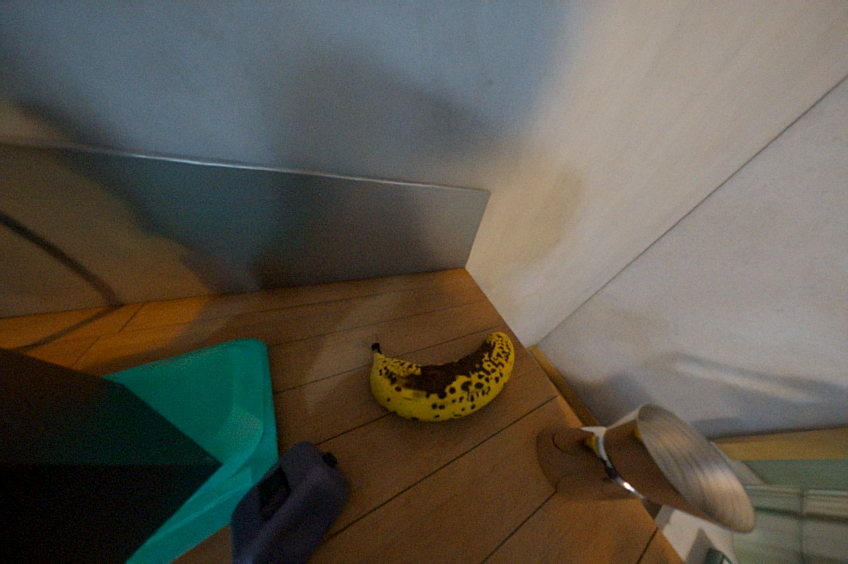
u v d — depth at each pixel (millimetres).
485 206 226
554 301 665
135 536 66
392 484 110
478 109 164
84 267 128
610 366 805
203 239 143
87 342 130
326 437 119
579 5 142
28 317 134
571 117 203
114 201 113
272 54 106
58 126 97
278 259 175
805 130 400
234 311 168
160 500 69
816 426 435
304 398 132
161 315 153
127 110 101
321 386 139
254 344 139
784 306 448
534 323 776
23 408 53
